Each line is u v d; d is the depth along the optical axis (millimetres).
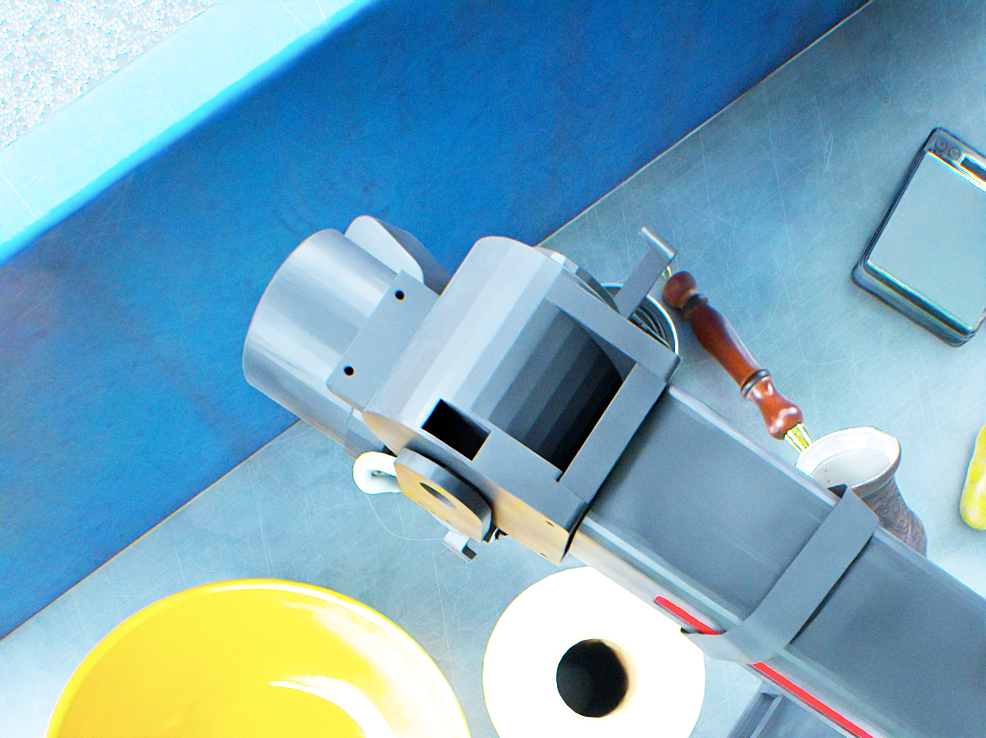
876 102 733
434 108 464
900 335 740
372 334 309
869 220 735
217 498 677
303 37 374
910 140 737
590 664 666
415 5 394
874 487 620
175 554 675
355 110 425
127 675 605
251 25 371
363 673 661
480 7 423
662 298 715
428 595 699
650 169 711
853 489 619
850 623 275
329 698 675
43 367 433
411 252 381
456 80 457
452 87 460
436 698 619
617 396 261
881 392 740
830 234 731
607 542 269
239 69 371
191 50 368
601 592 490
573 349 262
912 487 745
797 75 724
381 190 495
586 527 268
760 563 272
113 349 457
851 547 272
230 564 680
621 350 260
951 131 741
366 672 659
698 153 716
